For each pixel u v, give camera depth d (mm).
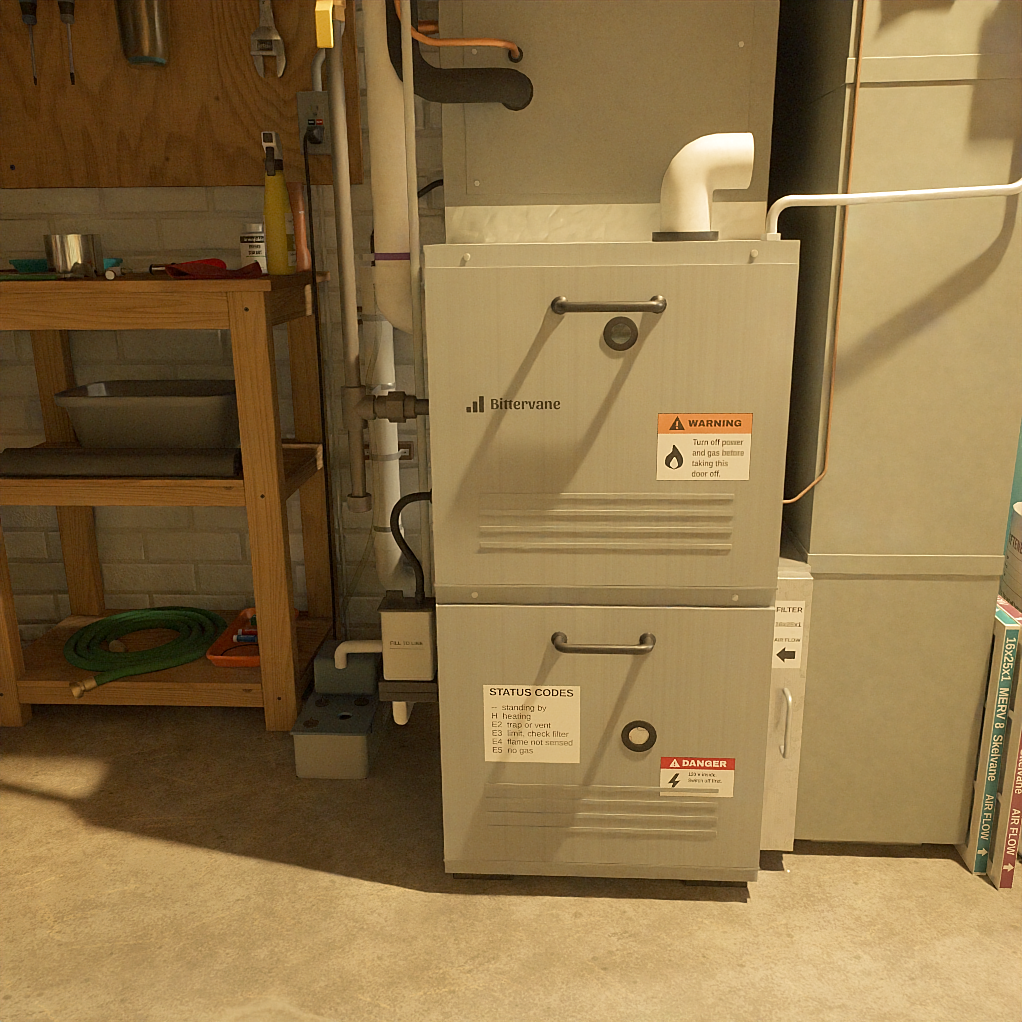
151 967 1279
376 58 1249
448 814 1370
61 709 1987
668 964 1271
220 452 1802
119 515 2221
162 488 1764
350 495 1317
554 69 1300
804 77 1402
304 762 1706
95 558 2202
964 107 1190
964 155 1205
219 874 1463
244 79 1931
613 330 1218
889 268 1246
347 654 1818
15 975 1270
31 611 2301
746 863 1362
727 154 1187
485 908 1380
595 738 1323
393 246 1310
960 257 1237
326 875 1456
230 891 1424
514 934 1328
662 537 1240
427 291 1173
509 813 1362
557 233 1359
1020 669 1338
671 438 1204
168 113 1958
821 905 1379
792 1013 1190
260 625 1825
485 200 1353
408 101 1223
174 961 1289
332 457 2155
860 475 1321
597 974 1255
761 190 1328
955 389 1282
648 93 1301
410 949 1303
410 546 2199
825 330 1276
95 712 1972
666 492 1223
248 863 1487
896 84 1187
